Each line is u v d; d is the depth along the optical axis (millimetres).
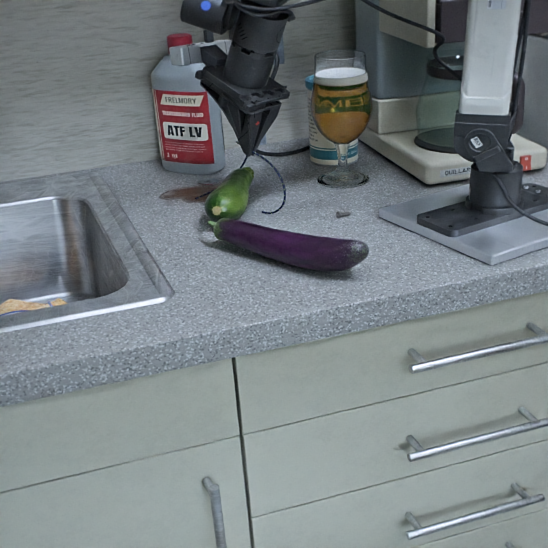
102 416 945
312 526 1130
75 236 1315
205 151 1334
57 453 948
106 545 1030
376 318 957
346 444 1083
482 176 1073
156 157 1462
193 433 997
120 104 1401
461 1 1131
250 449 1036
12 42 1305
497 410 1144
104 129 1411
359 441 1088
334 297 952
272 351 980
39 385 857
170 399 965
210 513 1061
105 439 961
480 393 1119
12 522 970
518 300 1068
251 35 1055
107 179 1360
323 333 942
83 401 929
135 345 877
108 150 1429
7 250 1299
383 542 1189
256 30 1050
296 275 1008
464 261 1020
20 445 928
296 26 1438
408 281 979
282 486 1080
